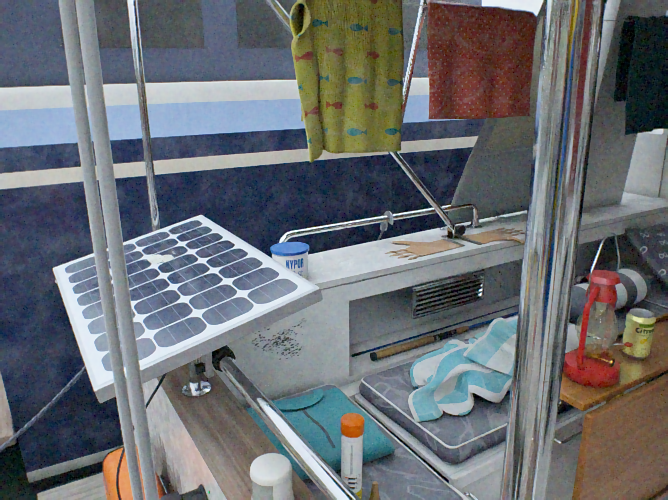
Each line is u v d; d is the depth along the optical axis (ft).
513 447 0.977
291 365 5.420
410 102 8.713
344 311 5.586
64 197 6.767
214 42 7.565
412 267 5.905
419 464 4.297
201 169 7.458
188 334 2.586
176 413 3.365
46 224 6.787
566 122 0.793
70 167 6.670
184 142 7.234
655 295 7.495
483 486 4.759
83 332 2.820
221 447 2.953
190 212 7.620
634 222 7.872
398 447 4.500
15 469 8.951
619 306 6.829
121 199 7.107
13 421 7.654
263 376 5.285
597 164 7.927
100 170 0.463
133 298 3.087
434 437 4.648
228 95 7.345
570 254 0.855
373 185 8.904
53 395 7.762
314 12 4.364
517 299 7.776
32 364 7.420
